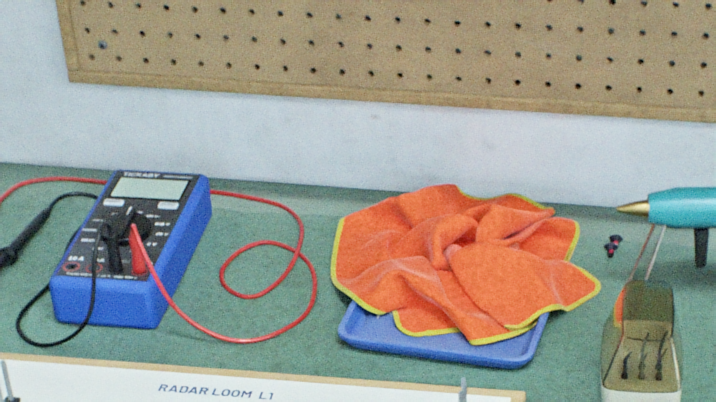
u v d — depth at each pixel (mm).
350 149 1507
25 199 1522
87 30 1487
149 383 1273
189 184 1442
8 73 1536
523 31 1385
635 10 1353
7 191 1521
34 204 1514
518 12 1376
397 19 1420
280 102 1493
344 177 1526
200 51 1462
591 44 1379
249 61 1457
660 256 1401
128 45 1474
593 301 1353
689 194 1280
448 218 1377
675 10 1346
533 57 1397
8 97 1552
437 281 1329
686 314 1333
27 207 1510
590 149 1455
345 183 1530
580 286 1369
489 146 1474
